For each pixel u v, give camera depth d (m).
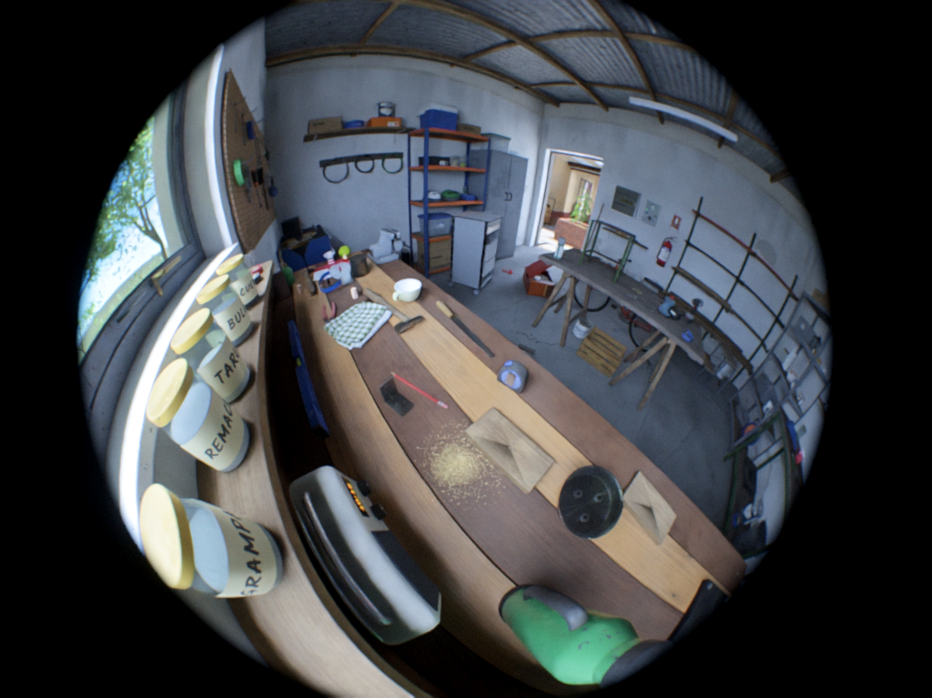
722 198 0.942
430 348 0.618
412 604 0.116
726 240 1.163
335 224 1.992
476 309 2.314
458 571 0.233
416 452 0.400
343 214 1.981
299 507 0.179
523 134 2.501
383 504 0.316
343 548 0.155
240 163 0.349
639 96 0.839
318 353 0.578
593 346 1.687
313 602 0.061
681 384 1.580
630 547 0.215
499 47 0.786
